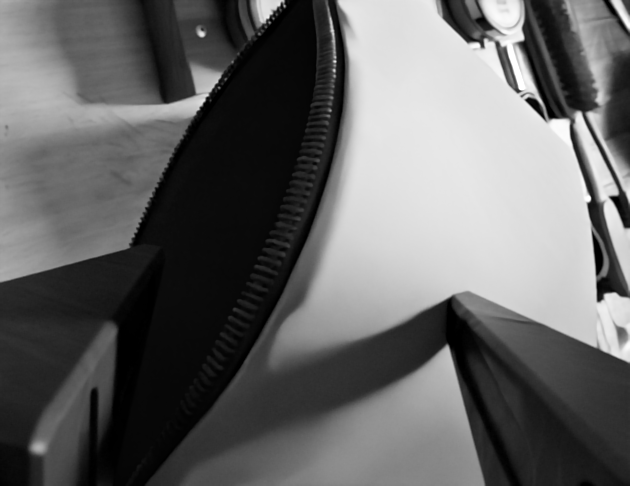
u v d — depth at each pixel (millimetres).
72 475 54
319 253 75
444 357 89
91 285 80
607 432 53
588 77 613
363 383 81
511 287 105
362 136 84
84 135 356
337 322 77
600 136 632
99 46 375
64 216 338
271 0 373
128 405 80
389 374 83
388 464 88
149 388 113
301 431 79
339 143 81
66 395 52
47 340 62
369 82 93
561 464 55
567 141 627
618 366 68
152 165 374
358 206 79
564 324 116
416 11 132
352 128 83
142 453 105
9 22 350
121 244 351
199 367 120
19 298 73
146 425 109
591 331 126
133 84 381
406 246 84
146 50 392
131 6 394
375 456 86
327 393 78
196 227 133
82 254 338
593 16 724
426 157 95
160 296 124
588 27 711
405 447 88
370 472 87
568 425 55
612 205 585
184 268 129
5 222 321
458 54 137
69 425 52
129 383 79
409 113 98
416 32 129
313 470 82
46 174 339
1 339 61
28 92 345
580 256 131
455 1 504
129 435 106
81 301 74
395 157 88
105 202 352
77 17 373
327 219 76
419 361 86
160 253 102
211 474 76
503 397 70
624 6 774
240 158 136
